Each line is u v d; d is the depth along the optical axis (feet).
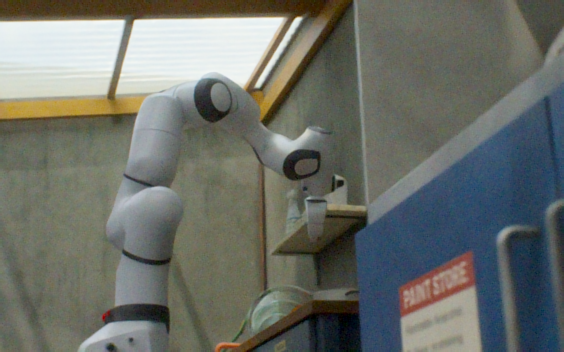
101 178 16.286
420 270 3.598
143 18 13.116
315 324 7.139
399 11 4.751
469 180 3.242
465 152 3.418
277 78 15.934
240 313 16.222
